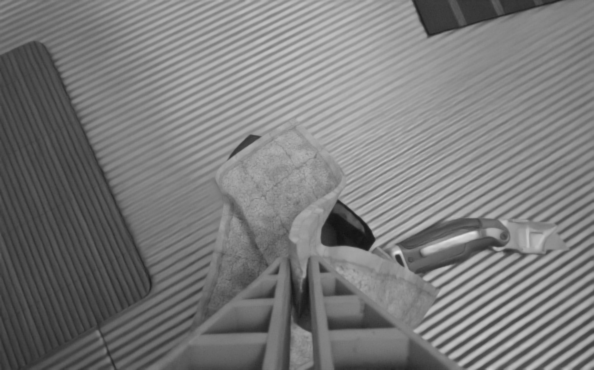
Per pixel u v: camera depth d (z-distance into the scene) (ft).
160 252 0.778
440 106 0.859
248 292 0.266
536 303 0.757
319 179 0.652
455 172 0.821
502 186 0.814
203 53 0.889
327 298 0.248
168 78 0.873
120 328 0.742
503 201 0.806
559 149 0.835
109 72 0.876
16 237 0.771
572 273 0.771
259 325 0.248
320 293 0.256
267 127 0.845
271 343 0.194
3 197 0.791
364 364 0.200
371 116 0.852
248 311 0.245
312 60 0.885
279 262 0.330
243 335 0.205
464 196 0.809
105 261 0.760
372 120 0.850
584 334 0.743
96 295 0.745
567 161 0.828
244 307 0.244
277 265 0.323
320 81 0.872
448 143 0.837
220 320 0.229
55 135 0.824
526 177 0.819
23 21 0.907
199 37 0.899
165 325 0.744
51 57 0.884
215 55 0.887
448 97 0.864
